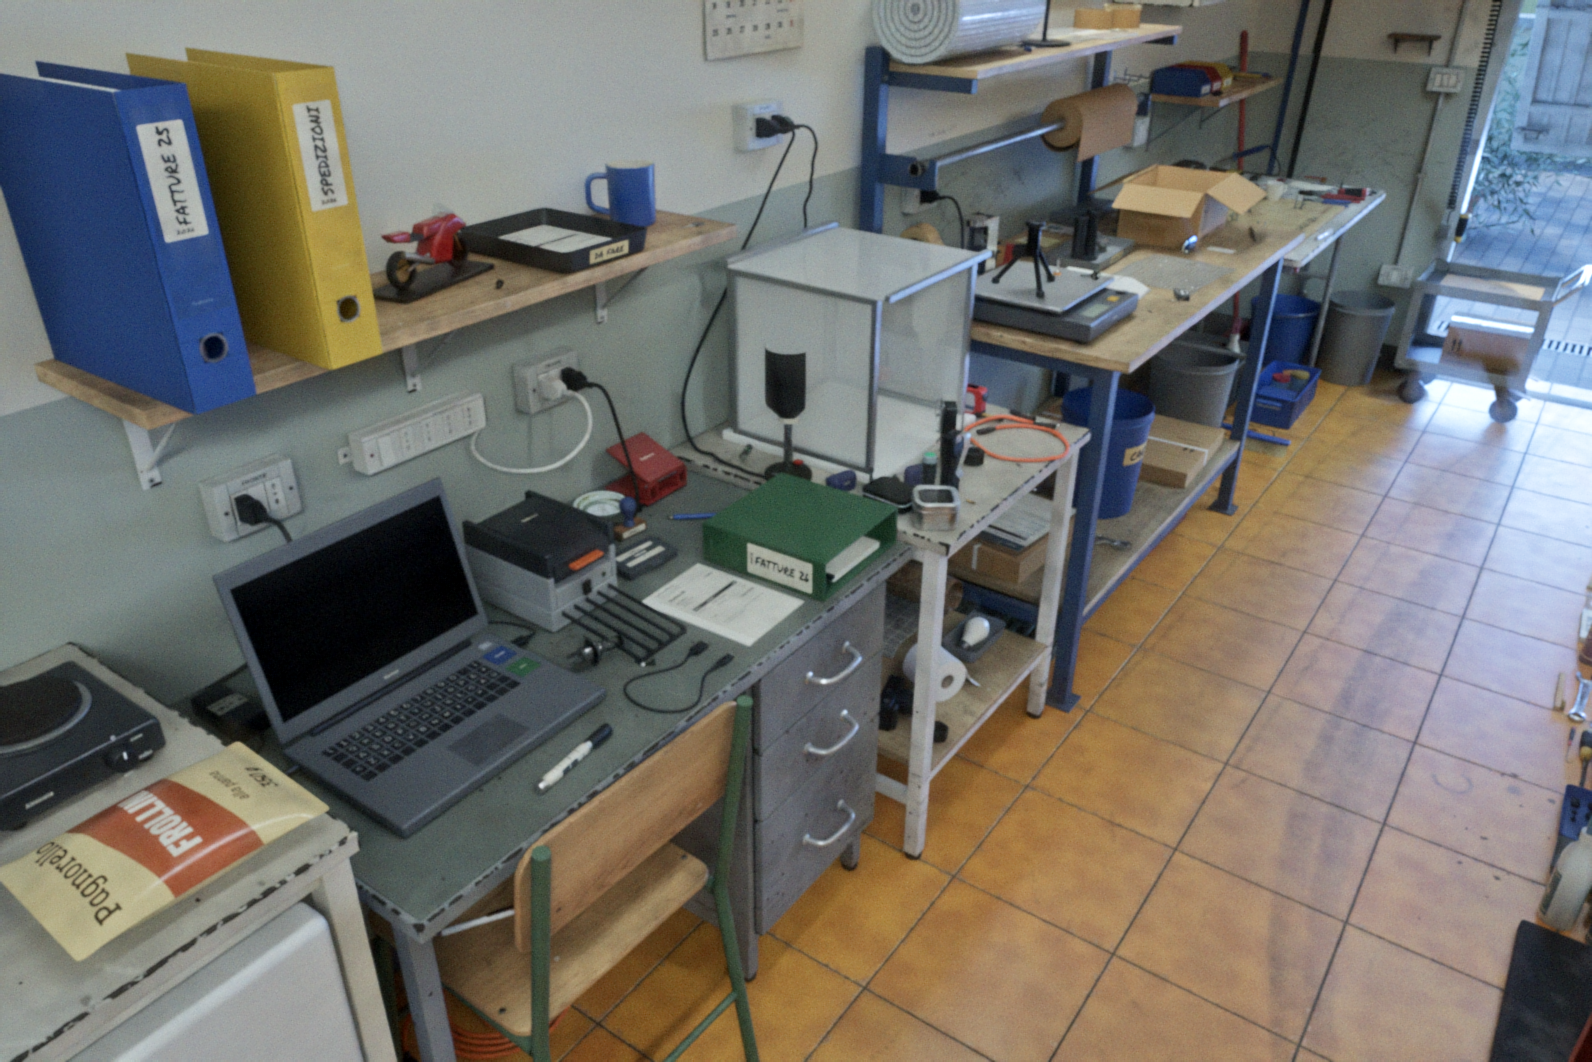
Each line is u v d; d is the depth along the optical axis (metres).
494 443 1.946
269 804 1.128
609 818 1.394
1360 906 2.274
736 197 2.286
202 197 1.140
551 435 2.052
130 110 1.063
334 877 1.178
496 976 1.557
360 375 1.693
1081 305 2.535
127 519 1.471
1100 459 2.514
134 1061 1.021
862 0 2.442
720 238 1.898
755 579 1.890
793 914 2.243
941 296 2.377
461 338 1.826
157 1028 1.043
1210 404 3.902
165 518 1.511
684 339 2.279
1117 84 3.255
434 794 1.400
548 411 2.029
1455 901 2.287
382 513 1.558
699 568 1.916
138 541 1.491
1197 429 3.583
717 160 2.207
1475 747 2.707
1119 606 3.236
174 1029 1.048
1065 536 2.558
